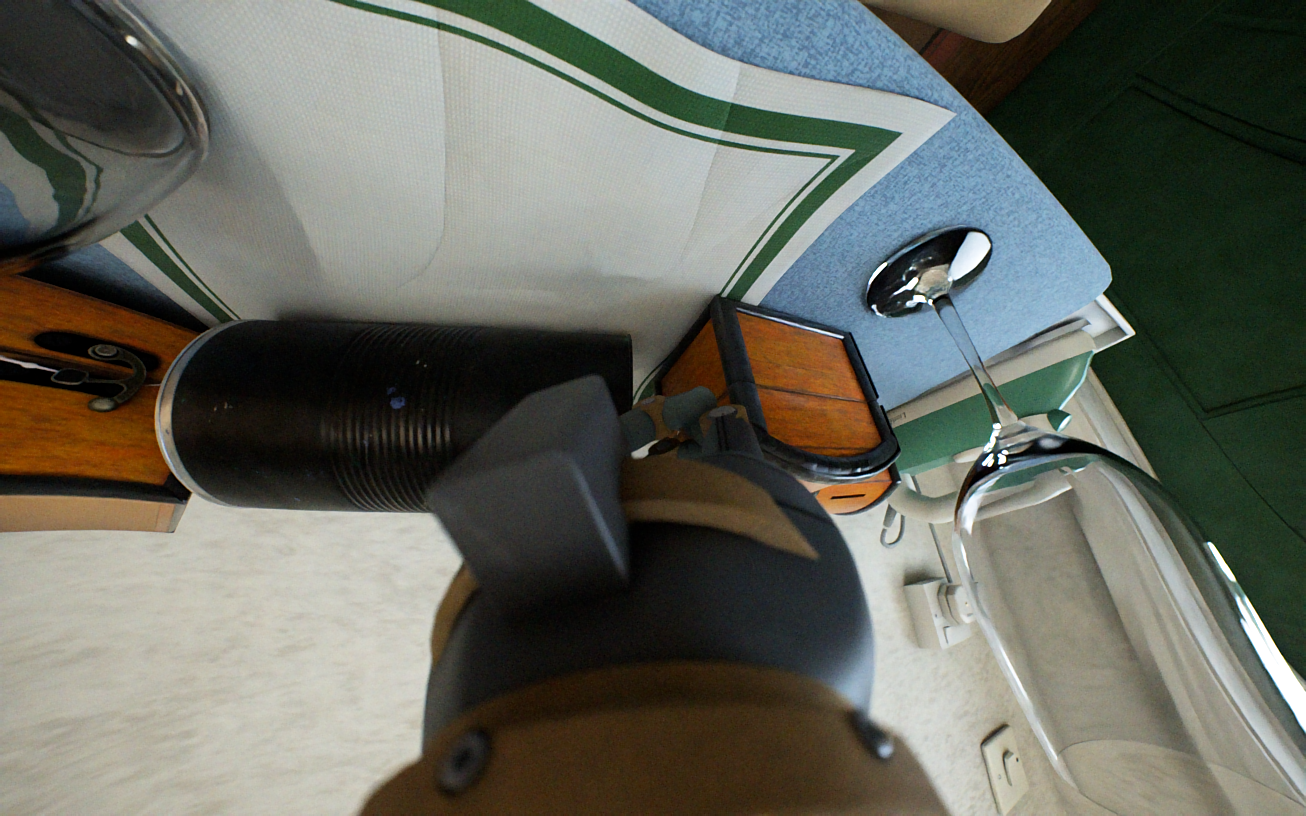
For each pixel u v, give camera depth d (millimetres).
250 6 70
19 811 149
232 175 102
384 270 151
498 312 185
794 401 175
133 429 120
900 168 132
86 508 117
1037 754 447
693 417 128
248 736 182
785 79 102
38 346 108
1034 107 725
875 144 121
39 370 106
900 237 164
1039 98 714
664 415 127
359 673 223
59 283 128
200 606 197
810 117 113
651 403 129
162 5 69
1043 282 199
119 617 179
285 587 224
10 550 175
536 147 114
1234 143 469
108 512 125
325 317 171
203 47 75
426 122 102
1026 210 150
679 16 87
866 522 510
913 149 124
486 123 105
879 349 256
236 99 85
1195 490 474
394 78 89
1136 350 560
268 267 138
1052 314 231
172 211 108
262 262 135
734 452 70
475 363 145
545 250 153
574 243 152
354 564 251
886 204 147
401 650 241
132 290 135
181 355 118
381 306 170
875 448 186
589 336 175
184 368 116
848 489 274
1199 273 494
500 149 113
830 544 52
